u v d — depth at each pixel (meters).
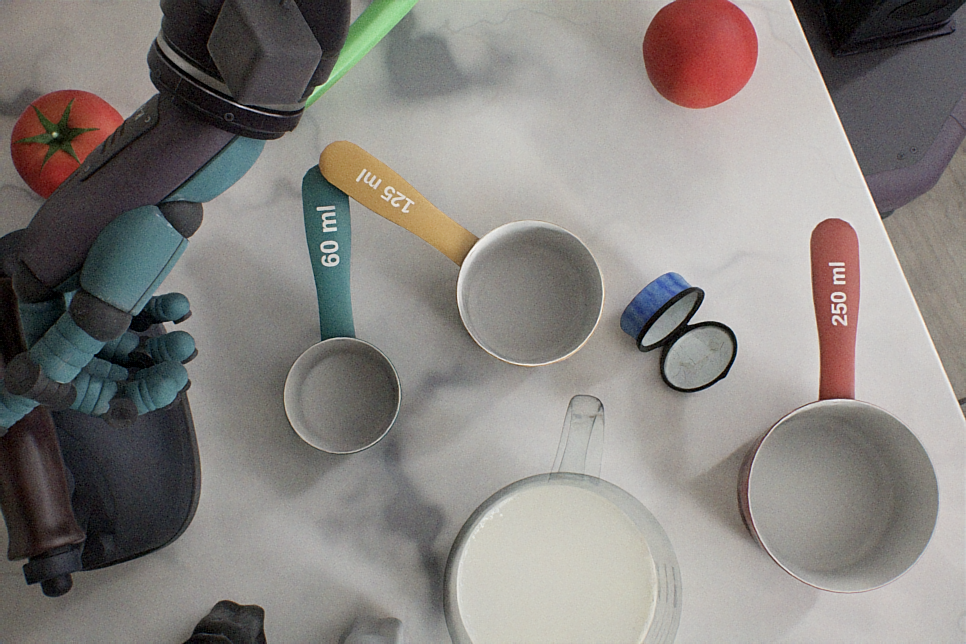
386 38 0.681
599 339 0.663
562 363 0.661
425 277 0.665
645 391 0.660
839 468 0.655
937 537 0.655
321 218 0.630
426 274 0.665
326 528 0.647
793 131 0.680
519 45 0.682
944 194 1.616
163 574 0.643
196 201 0.466
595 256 0.669
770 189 0.676
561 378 0.660
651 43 0.645
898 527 0.637
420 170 0.672
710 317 0.666
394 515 0.649
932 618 0.649
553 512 0.581
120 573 0.642
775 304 0.668
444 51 0.681
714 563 0.650
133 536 0.589
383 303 0.663
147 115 0.466
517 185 0.673
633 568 0.579
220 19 0.365
